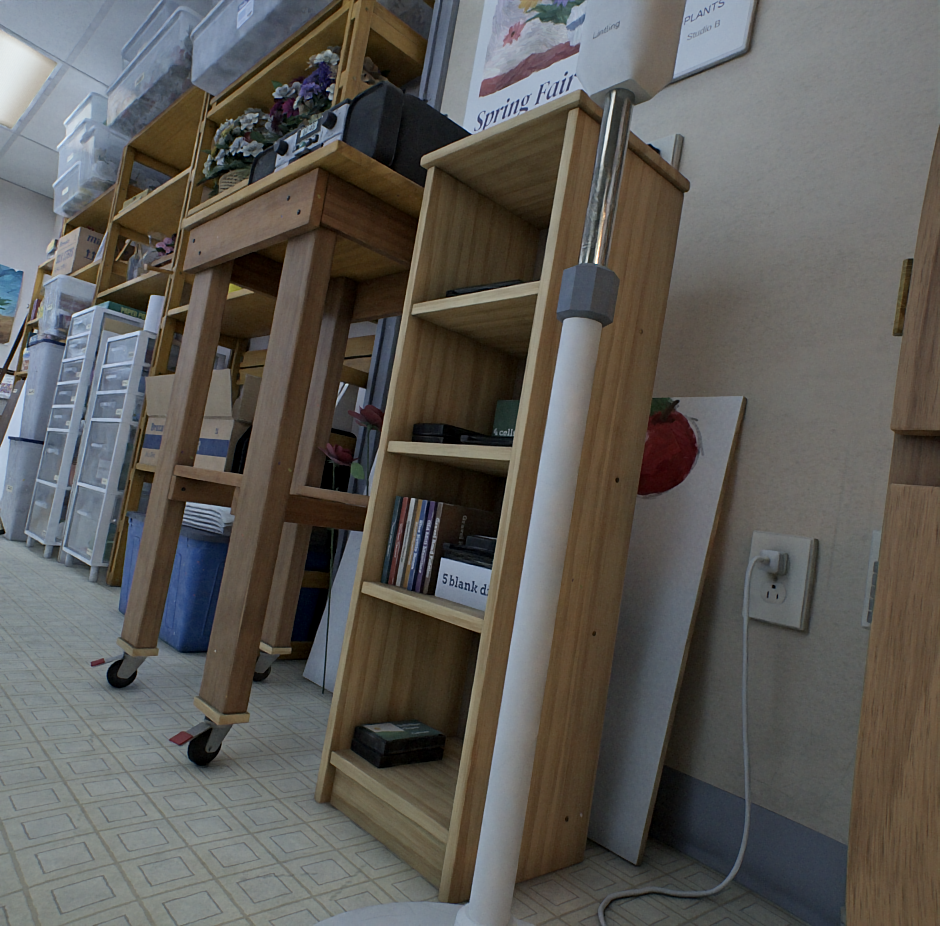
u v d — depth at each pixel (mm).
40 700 1176
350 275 1506
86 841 779
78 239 3497
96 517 2703
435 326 1035
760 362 1049
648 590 1045
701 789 1000
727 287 1110
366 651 987
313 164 1028
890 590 494
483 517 1002
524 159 959
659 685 985
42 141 4553
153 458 2230
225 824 856
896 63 990
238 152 2314
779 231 1064
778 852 916
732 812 965
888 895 471
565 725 874
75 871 726
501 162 977
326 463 1800
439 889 769
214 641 1052
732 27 1172
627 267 903
